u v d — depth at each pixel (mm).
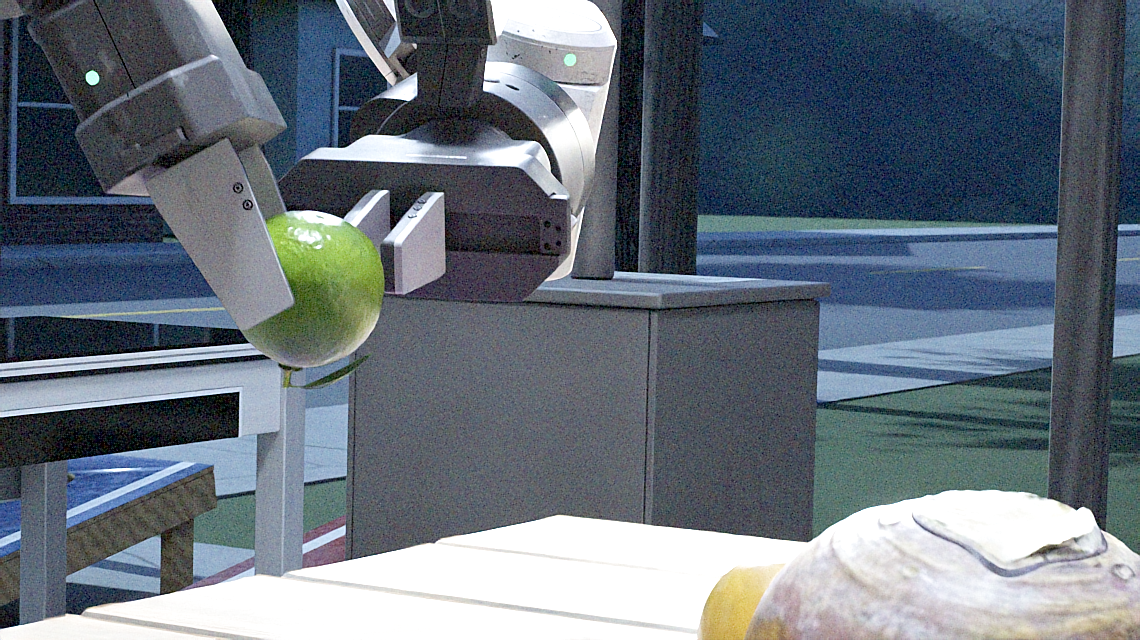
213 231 841
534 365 3110
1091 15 4618
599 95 1151
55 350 2487
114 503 5210
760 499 3281
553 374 3096
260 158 903
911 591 714
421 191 988
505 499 3140
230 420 2715
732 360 3191
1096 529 741
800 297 3331
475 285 994
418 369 3201
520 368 3121
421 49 1041
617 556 1409
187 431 2650
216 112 821
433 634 1161
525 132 1055
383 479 3237
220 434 2701
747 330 3222
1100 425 4673
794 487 3367
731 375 3191
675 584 1319
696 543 1466
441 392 3184
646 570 1376
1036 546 725
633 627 1192
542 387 3106
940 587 712
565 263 1183
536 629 1181
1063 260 4666
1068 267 4661
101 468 5495
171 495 5347
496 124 1057
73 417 2489
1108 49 4605
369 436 3246
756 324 3243
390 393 3226
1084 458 4659
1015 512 757
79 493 5301
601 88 1152
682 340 3074
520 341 3120
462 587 1292
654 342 3020
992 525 742
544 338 3101
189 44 832
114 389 2542
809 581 741
